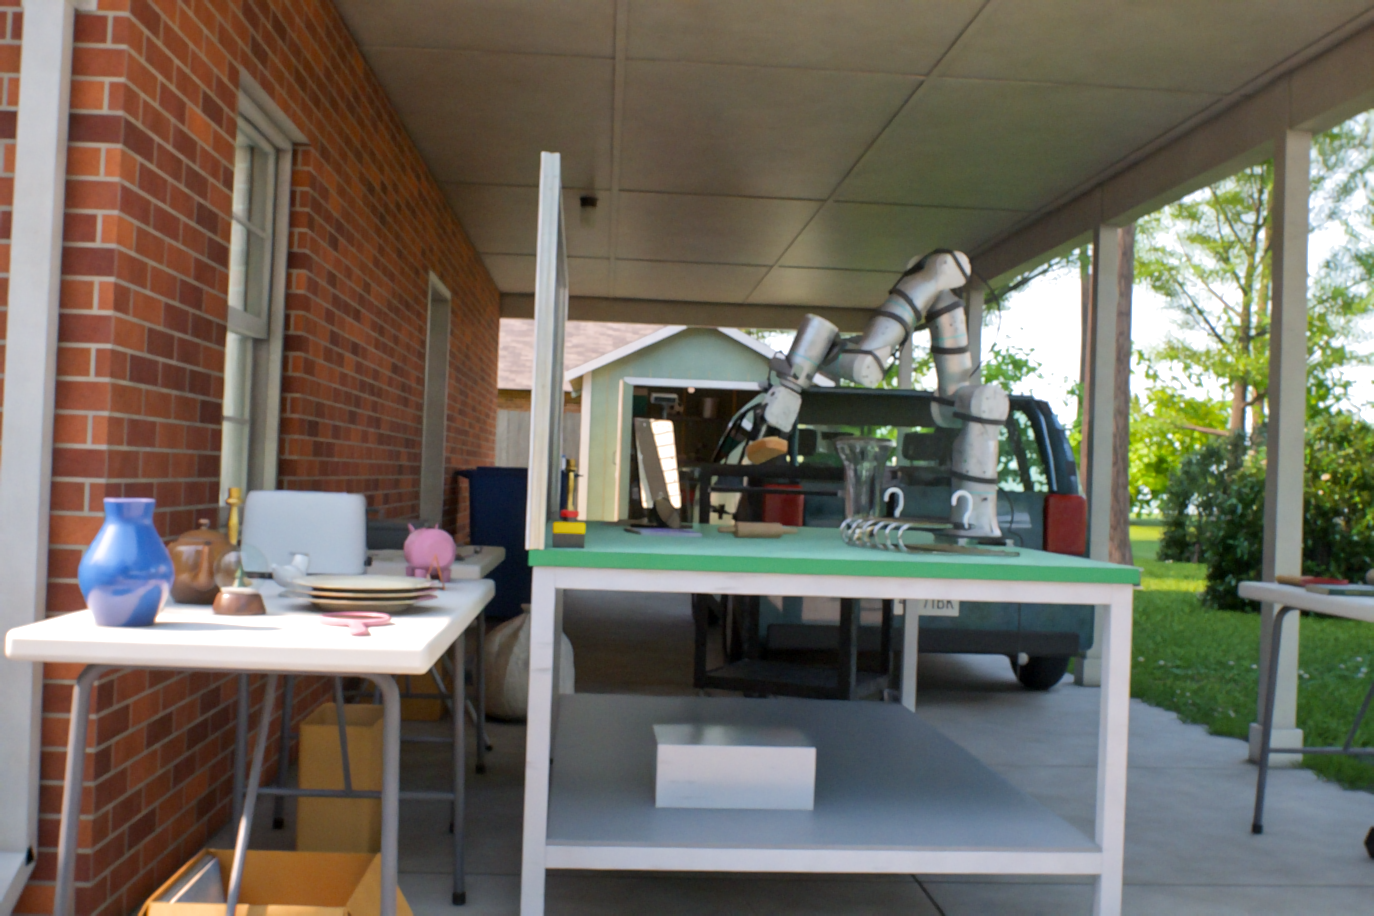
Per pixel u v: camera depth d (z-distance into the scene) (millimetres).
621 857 2814
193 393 3274
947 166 6787
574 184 7545
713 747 3127
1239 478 11365
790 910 3140
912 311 3684
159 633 1970
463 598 2689
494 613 8921
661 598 11074
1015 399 6460
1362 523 11027
